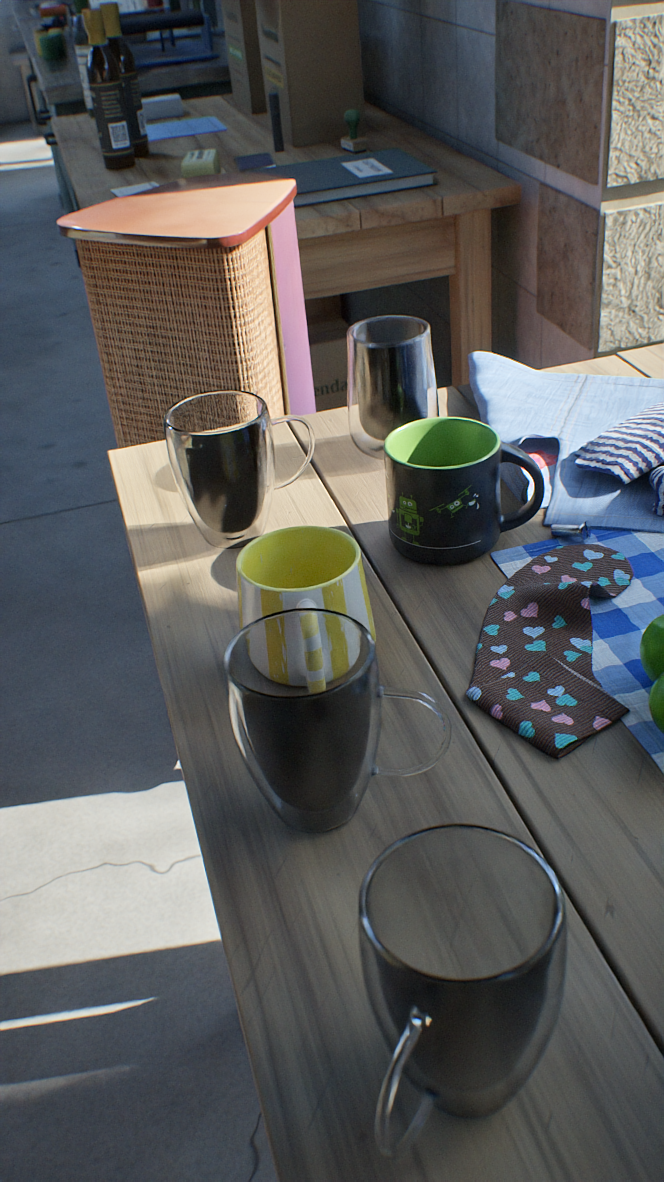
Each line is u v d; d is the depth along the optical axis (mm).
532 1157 483
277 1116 509
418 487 846
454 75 2115
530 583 843
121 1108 1385
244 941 592
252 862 638
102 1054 1450
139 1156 1332
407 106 2408
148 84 2811
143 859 1729
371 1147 493
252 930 598
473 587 857
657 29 1552
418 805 665
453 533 862
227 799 683
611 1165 478
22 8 4538
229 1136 1342
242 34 2472
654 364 1184
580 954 568
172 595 883
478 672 763
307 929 595
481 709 735
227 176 1640
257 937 593
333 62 2171
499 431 1037
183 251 1430
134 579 2424
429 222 1896
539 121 1795
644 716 714
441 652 791
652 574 849
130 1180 1309
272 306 1528
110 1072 1427
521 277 2011
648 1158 479
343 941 587
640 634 787
